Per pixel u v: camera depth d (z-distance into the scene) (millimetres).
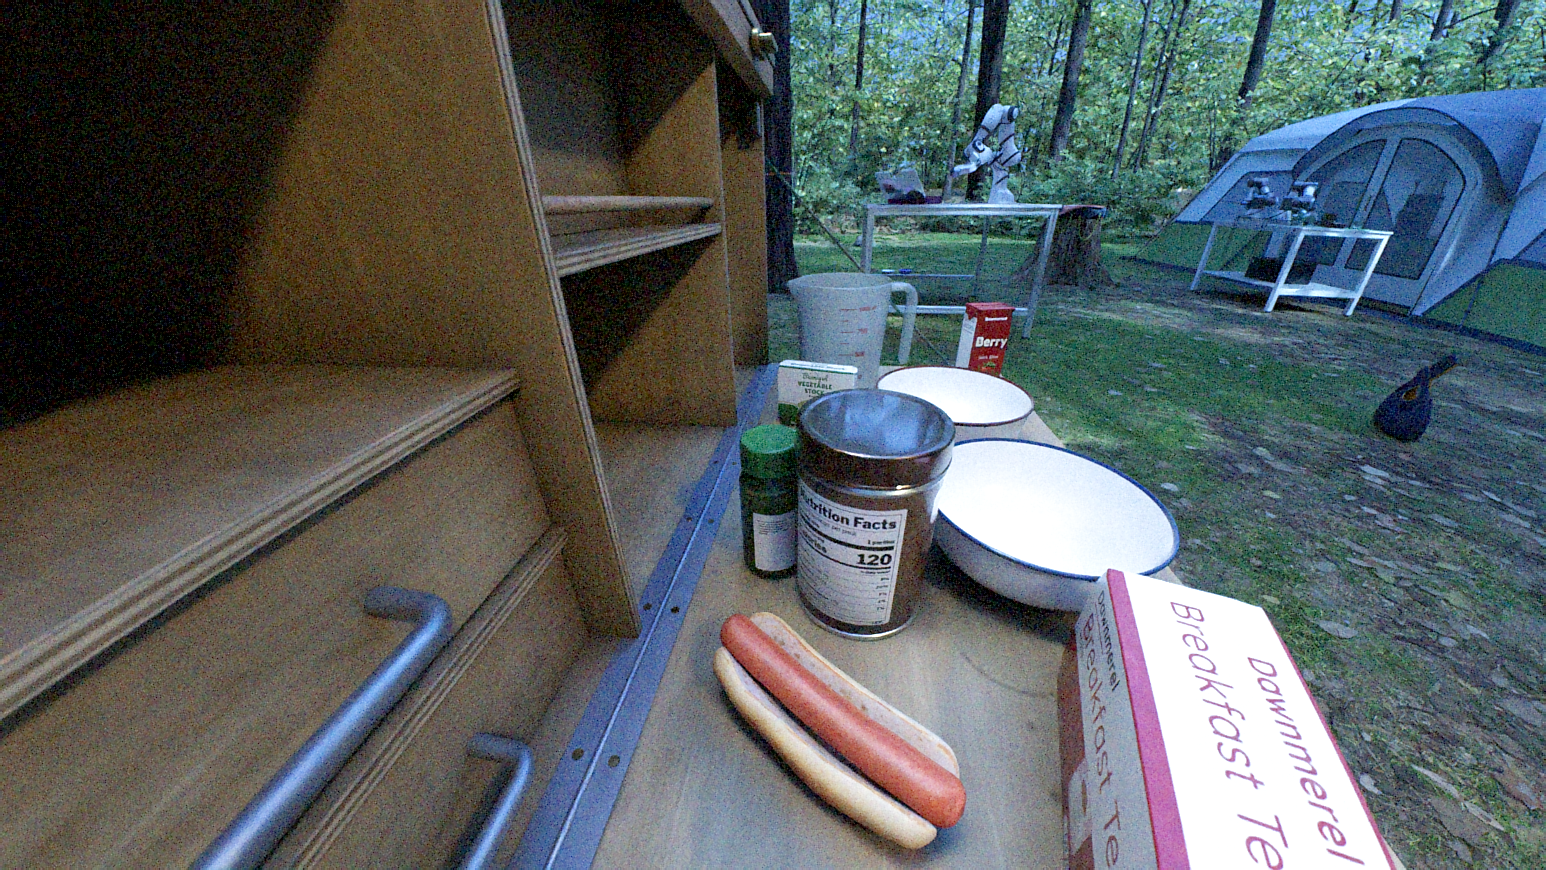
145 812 81
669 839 177
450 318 178
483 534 178
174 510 98
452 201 155
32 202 183
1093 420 2027
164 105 153
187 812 88
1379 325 3507
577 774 198
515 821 182
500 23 132
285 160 157
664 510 376
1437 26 15174
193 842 89
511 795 156
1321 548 1235
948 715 218
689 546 332
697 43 345
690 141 380
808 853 172
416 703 143
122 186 172
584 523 222
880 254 8312
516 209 153
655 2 336
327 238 170
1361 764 735
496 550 186
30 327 225
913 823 153
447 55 133
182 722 88
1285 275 3715
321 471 113
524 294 168
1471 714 782
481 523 177
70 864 70
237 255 180
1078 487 328
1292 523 1340
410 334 185
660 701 230
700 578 306
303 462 117
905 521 218
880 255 8172
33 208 185
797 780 195
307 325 192
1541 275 2871
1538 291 2874
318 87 143
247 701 101
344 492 118
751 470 266
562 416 193
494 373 178
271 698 106
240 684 99
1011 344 3101
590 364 502
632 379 502
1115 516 302
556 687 232
